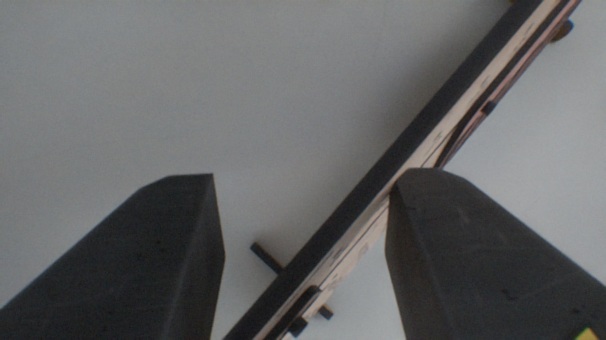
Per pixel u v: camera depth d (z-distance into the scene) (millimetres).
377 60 263
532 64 267
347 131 258
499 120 262
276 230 250
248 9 263
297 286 85
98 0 260
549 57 268
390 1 267
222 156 253
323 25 264
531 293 67
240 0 263
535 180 259
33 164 249
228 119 256
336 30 264
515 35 94
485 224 82
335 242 86
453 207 86
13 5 258
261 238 250
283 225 251
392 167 88
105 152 251
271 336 96
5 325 65
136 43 258
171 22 260
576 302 66
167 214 87
